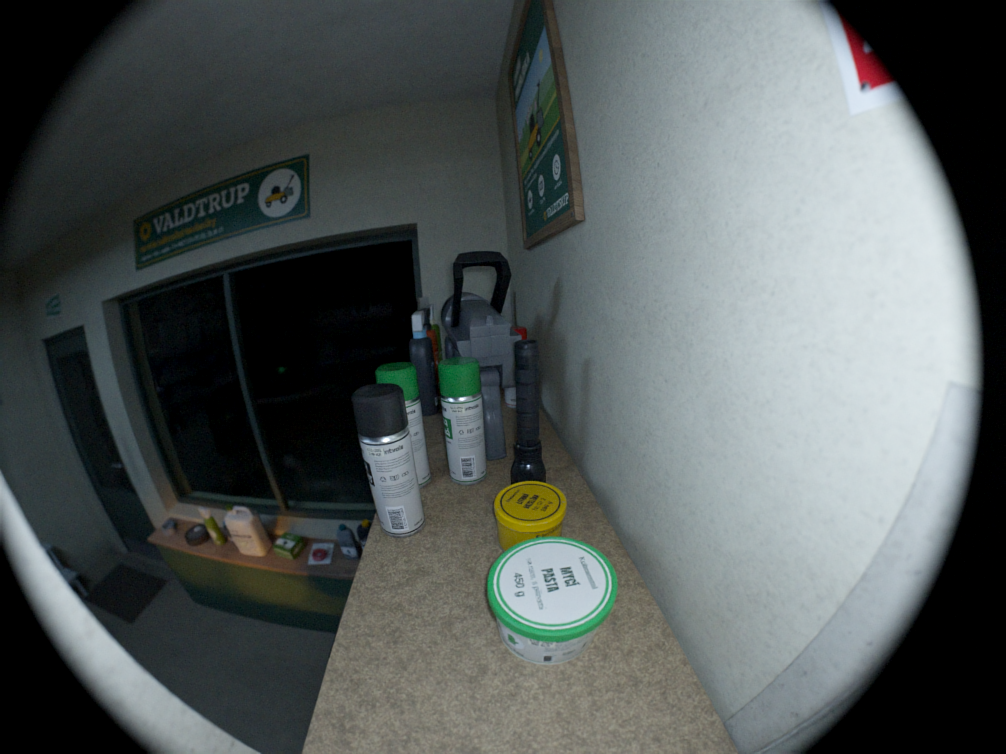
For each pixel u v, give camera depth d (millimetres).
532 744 135
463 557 348
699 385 229
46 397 1215
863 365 86
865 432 84
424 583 309
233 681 991
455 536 386
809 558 106
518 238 975
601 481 456
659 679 165
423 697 178
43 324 1081
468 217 1185
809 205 103
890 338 71
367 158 1096
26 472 985
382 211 1159
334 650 216
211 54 468
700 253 209
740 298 173
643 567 310
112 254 1059
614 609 249
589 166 383
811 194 100
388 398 343
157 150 780
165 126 670
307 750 118
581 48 301
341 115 1033
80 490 1441
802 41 65
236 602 1407
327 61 680
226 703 851
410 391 461
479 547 364
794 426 132
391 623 254
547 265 679
